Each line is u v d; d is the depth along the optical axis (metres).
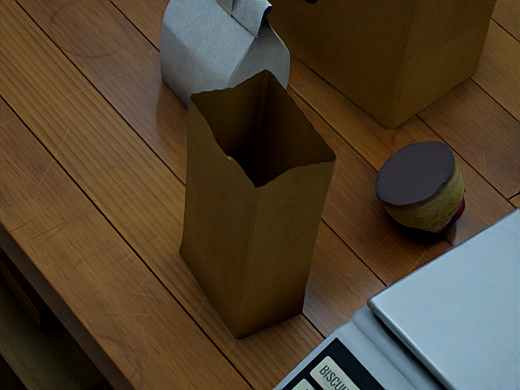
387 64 1.363
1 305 1.585
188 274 1.276
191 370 1.211
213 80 1.326
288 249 1.181
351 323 1.146
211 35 1.320
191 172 1.190
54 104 1.391
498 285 1.155
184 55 1.349
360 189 1.361
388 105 1.394
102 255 1.280
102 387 1.528
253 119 1.205
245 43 1.297
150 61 1.443
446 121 1.431
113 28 1.468
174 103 1.409
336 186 1.360
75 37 1.454
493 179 1.387
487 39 1.515
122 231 1.299
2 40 1.440
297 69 1.457
